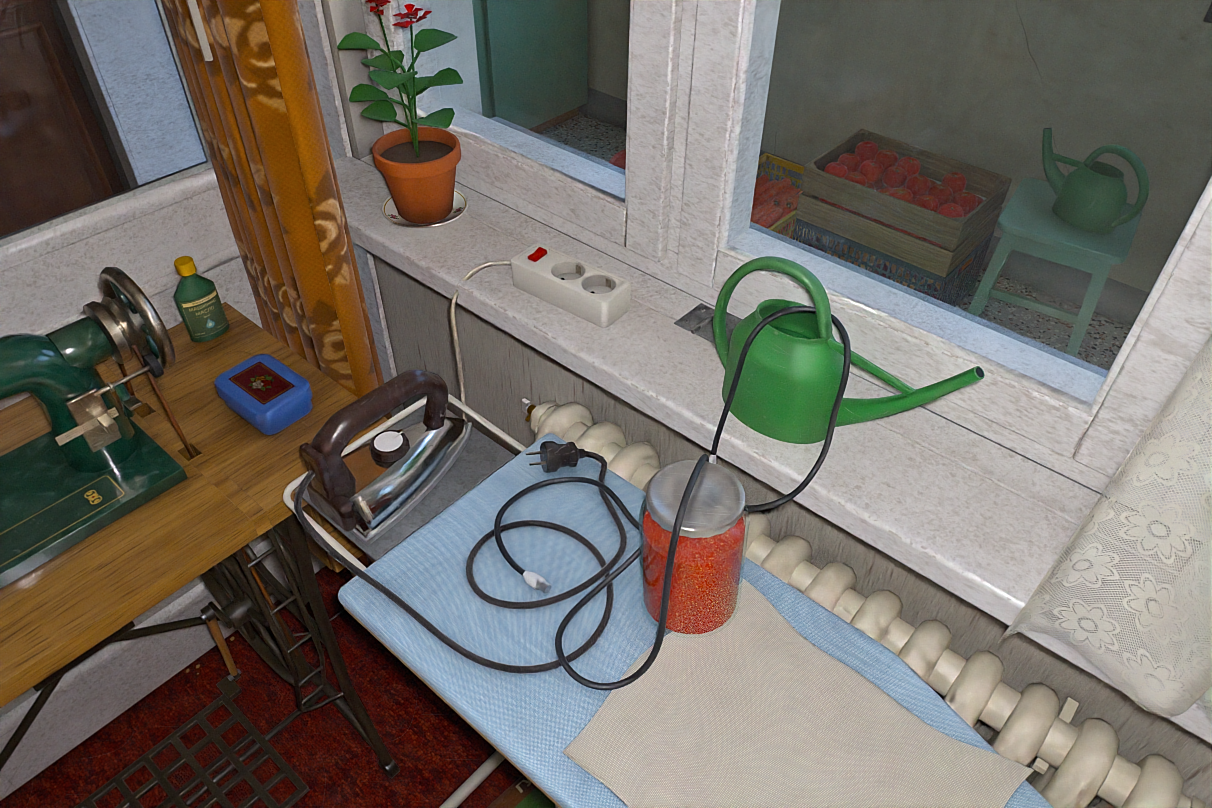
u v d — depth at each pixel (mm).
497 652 787
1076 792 815
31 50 1828
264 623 1264
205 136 1171
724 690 761
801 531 1089
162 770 1382
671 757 715
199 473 1000
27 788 1471
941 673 903
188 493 977
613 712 743
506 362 1360
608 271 1113
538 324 1026
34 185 1953
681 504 708
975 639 981
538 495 930
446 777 1499
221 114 1049
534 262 1054
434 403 933
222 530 938
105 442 960
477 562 862
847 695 758
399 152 1154
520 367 1339
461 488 946
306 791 1365
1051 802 839
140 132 2008
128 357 941
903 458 868
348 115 1297
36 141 1915
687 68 903
